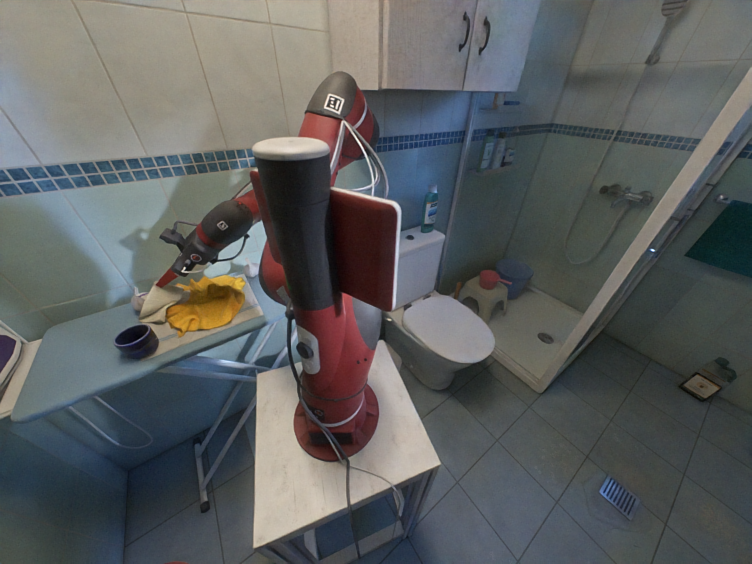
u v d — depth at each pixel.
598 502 1.123
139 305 0.766
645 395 1.528
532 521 1.068
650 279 1.609
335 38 0.789
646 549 1.010
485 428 1.358
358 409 0.571
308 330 0.406
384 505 1.098
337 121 0.528
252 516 1.060
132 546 0.984
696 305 1.483
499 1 0.773
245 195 0.757
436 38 0.717
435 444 1.291
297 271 0.341
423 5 0.656
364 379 0.511
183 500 1.096
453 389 1.530
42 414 0.550
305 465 0.558
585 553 0.997
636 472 1.215
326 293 0.373
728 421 1.416
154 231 0.797
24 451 0.770
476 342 1.233
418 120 1.146
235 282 0.884
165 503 1.087
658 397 1.520
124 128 0.657
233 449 1.253
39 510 0.745
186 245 0.663
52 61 0.551
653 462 1.250
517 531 1.043
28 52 0.531
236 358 1.213
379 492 0.526
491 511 1.090
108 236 0.741
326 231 0.325
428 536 1.025
